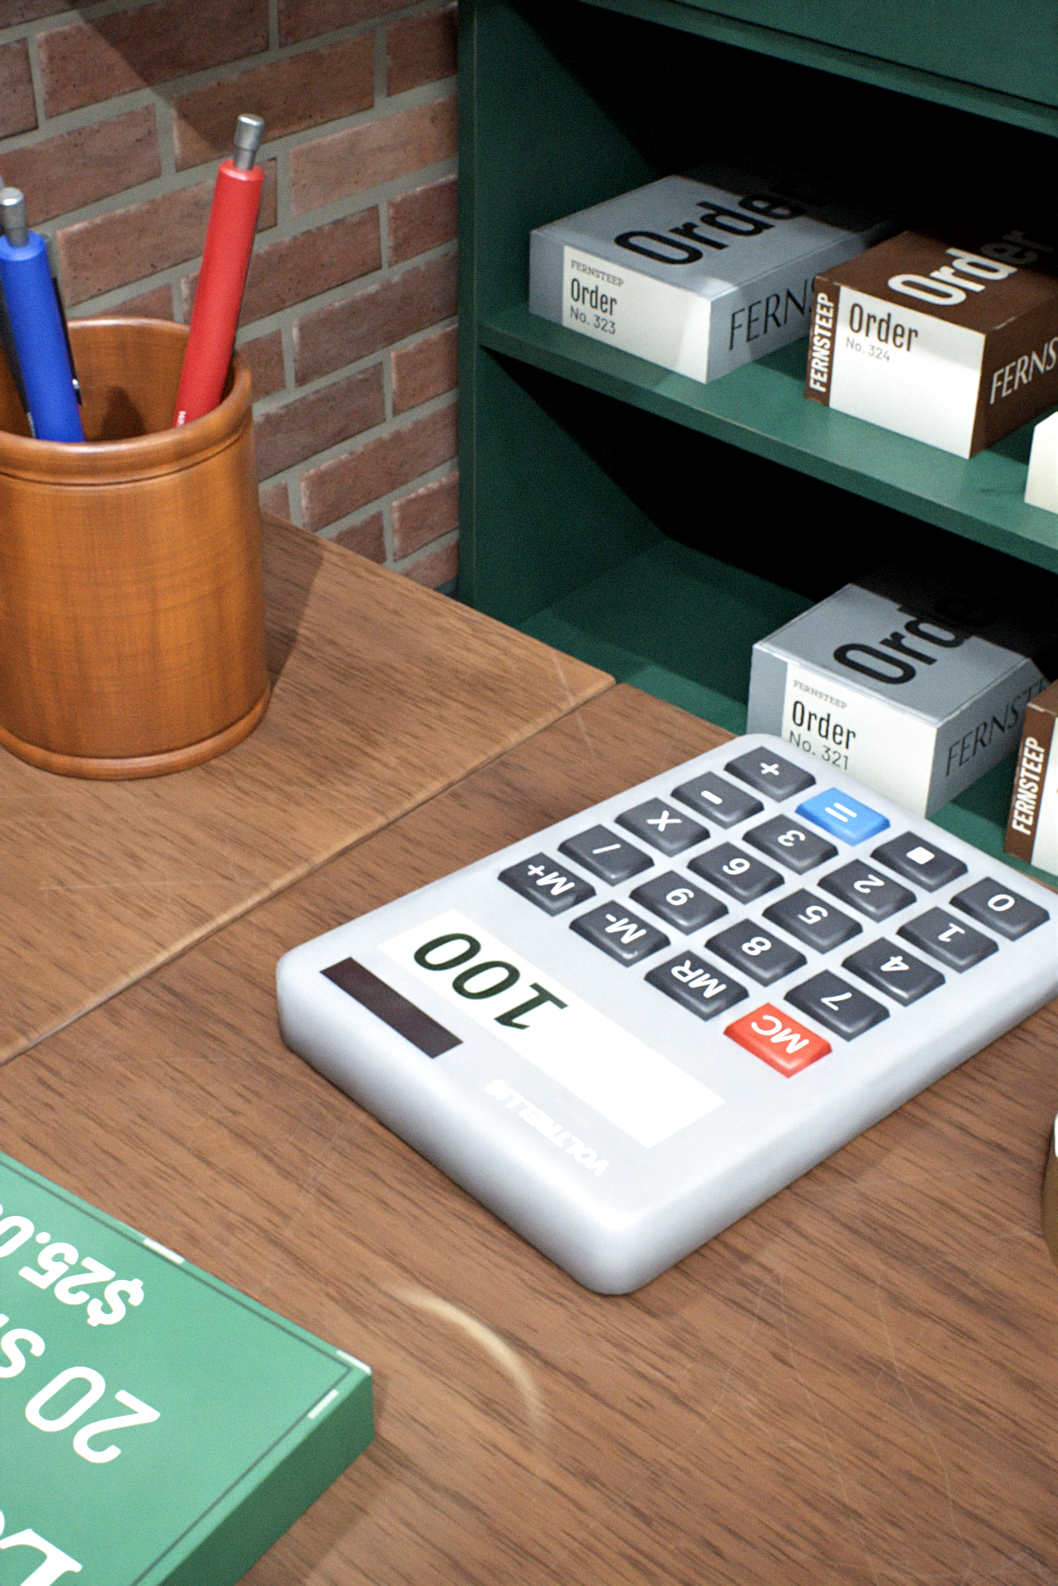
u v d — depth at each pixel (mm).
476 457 2020
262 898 519
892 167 2120
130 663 534
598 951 477
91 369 561
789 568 2252
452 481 2073
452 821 541
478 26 1811
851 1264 433
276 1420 379
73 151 1618
